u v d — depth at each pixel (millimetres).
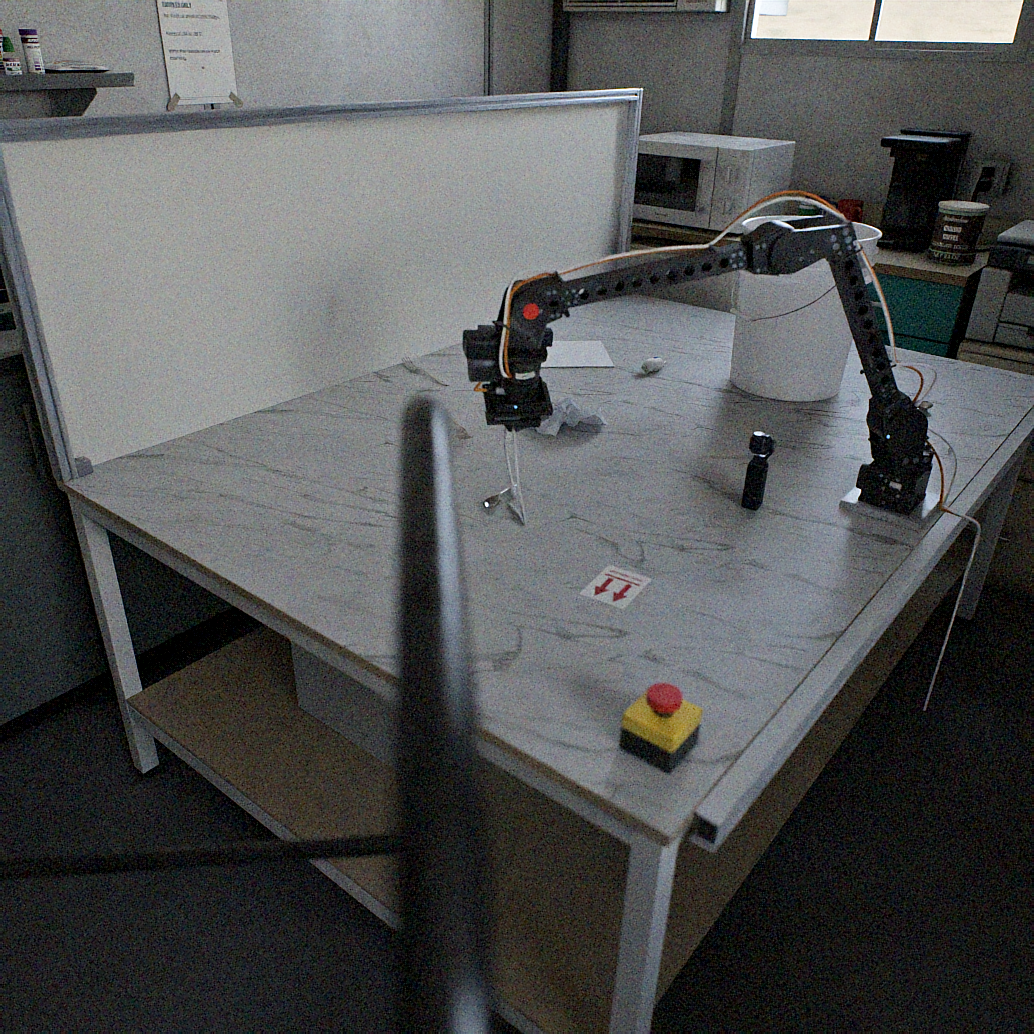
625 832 995
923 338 2660
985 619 2595
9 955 1599
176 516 1528
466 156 2209
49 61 2176
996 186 2780
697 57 3275
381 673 1178
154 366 1731
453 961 239
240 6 2510
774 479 1702
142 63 2349
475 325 2439
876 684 1956
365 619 1271
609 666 1187
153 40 2353
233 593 1384
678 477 1702
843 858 1825
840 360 2048
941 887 1767
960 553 2467
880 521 1561
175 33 2389
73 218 1526
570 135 2500
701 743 1060
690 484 1676
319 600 1311
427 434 497
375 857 1520
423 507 420
